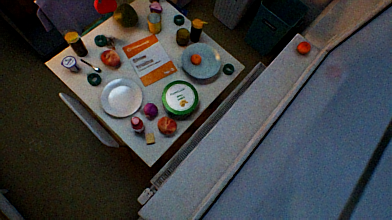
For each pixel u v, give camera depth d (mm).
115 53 1115
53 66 1124
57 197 1585
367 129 323
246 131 936
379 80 404
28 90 1801
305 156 424
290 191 373
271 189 441
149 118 1103
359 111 380
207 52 1238
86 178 1649
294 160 452
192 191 831
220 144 903
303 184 355
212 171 864
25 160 1635
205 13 2291
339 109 454
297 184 371
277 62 1071
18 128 1699
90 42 1195
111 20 1256
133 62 1186
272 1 1992
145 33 1258
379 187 230
